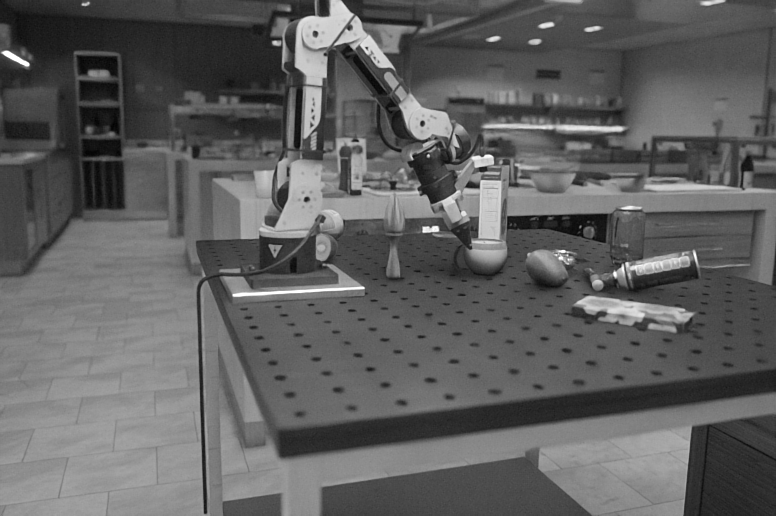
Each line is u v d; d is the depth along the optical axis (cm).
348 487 186.7
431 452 68.6
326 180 340.3
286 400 68.5
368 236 177.9
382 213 262.2
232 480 235.8
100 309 456.4
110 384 322.6
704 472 165.4
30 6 831.3
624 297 114.7
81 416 286.0
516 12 726.7
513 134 1133.6
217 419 171.7
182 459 250.2
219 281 122.0
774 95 892.7
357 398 69.3
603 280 119.8
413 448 67.8
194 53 957.9
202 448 119.0
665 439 273.1
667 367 80.1
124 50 929.1
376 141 677.3
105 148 939.5
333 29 112.6
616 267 141.0
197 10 845.2
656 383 74.9
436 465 248.9
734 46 953.1
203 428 118.5
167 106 957.8
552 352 85.0
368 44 116.1
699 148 968.4
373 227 263.0
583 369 79.0
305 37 110.3
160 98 953.2
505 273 133.1
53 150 750.0
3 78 787.5
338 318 99.0
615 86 1180.5
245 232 246.9
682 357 83.8
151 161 901.5
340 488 186.1
